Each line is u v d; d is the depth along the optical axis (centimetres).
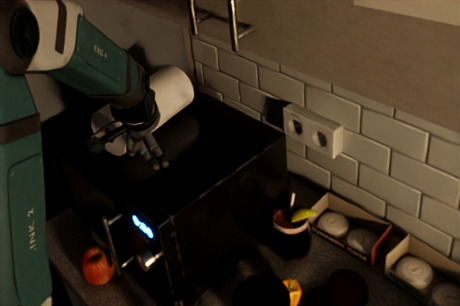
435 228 107.5
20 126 41.2
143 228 97.2
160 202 96.8
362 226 118.7
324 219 120.6
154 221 93.0
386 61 61.3
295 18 69.8
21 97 41.8
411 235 108.7
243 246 112.6
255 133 111.5
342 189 124.8
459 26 52.5
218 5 81.6
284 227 109.1
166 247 95.0
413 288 102.2
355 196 122.3
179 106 116.9
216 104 123.2
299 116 120.3
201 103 124.4
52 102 128.0
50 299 44.6
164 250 94.8
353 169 118.8
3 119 39.3
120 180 103.9
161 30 144.5
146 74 76.5
